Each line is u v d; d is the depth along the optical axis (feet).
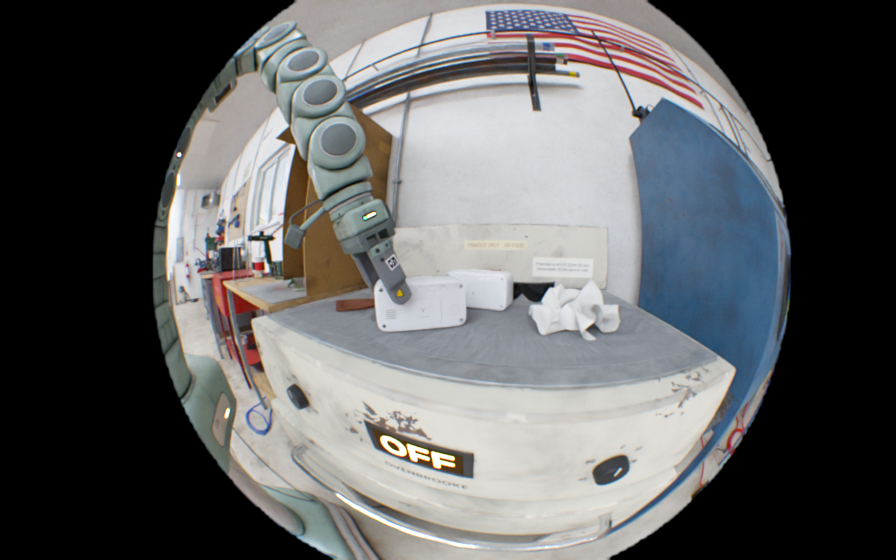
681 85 1.330
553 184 2.476
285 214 2.482
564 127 2.340
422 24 2.581
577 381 0.523
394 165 2.966
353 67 3.109
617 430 0.357
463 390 0.543
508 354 0.739
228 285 1.754
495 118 2.551
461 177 2.744
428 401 0.486
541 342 0.829
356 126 0.631
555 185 2.471
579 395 0.471
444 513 0.447
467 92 2.593
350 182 0.693
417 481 0.544
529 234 2.139
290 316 0.943
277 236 3.981
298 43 0.246
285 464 1.249
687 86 1.226
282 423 0.734
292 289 1.884
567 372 0.582
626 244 2.303
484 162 2.654
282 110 0.478
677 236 1.235
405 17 2.410
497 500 0.478
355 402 0.545
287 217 2.534
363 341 0.794
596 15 1.465
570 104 2.259
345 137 0.604
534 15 1.926
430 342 0.841
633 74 1.758
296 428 0.657
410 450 0.506
